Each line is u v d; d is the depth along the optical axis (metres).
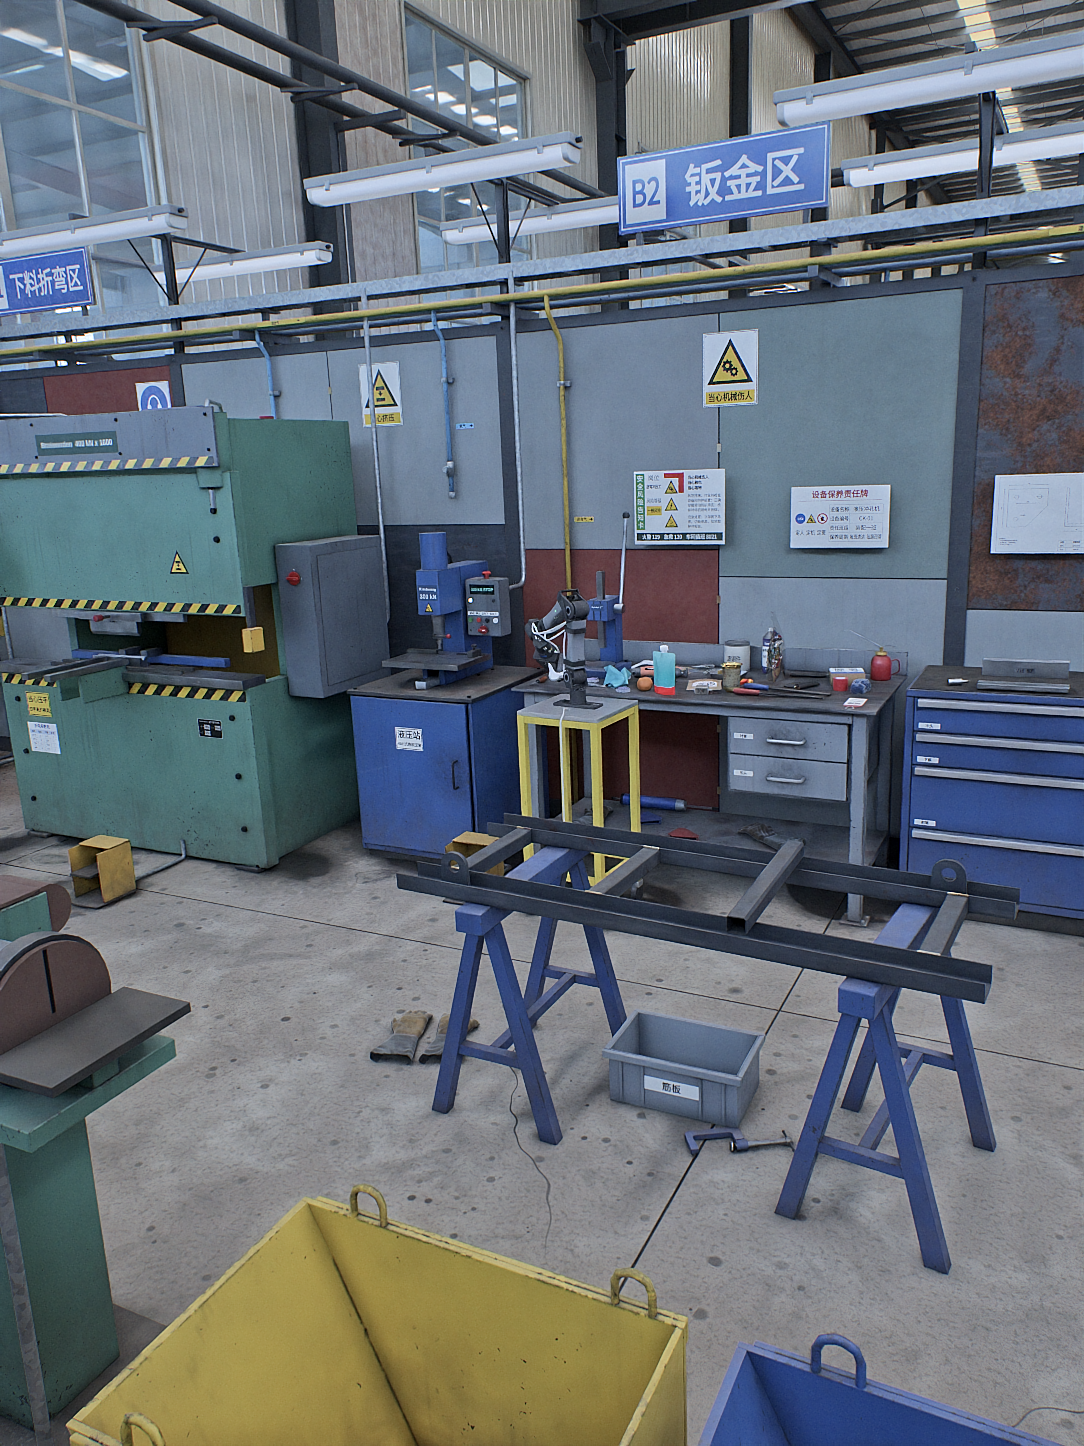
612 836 3.252
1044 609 4.332
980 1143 2.848
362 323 5.519
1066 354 4.099
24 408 6.570
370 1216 1.858
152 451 4.649
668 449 4.861
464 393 5.245
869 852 4.411
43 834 5.588
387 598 5.579
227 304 5.688
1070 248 4.165
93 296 6.198
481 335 5.131
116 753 5.236
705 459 4.797
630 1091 3.087
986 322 4.192
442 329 5.214
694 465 4.825
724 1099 2.955
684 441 4.820
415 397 5.369
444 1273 1.791
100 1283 2.196
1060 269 4.043
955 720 4.023
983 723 3.982
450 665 4.795
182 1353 1.632
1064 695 3.862
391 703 4.840
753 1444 1.490
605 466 5.011
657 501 4.860
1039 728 3.901
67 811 5.493
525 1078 2.923
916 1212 2.434
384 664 4.953
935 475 4.396
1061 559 4.264
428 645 5.675
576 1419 1.734
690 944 2.560
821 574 4.688
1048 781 3.897
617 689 4.447
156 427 4.608
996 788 4.015
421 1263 1.809
